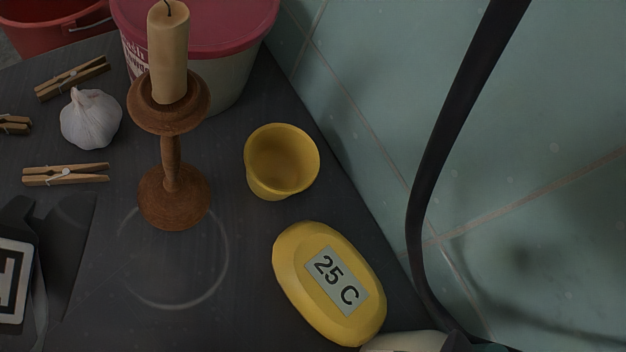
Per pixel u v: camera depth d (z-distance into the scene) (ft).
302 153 0.994
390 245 1.083
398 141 0.888
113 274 0.819
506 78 0.583
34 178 0.805
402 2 0.704
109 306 0.787
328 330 0.848
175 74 0.470
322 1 0.909
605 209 0.502
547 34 0.487
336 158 1.138
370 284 0.913
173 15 0.402
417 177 0.378
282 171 1.032
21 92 0.901
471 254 0.814
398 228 1.020
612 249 0.507
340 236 0.946
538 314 0.692
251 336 0.865
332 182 1.100
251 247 0.953
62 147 0.889
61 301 0.260
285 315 0.910
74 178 0.841
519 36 0.530
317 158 0.945
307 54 1.063
